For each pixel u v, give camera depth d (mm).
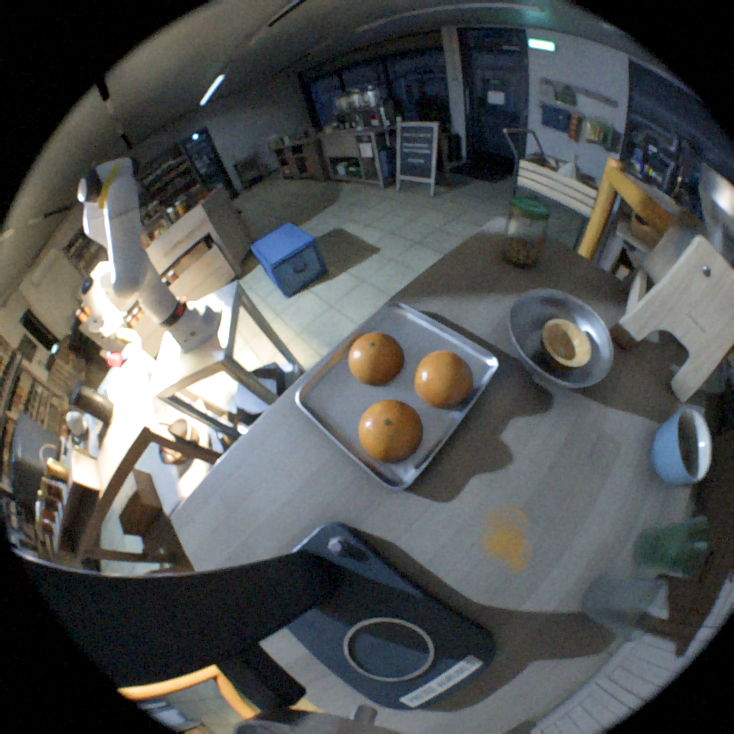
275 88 2751
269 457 299
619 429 245
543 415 276
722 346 125
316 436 305
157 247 1316
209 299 818
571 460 243
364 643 164
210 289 1886
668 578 456
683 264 138
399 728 87
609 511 201
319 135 2706
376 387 323
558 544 201
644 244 863
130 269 388
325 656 155
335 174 3181
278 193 3331
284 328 1657
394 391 317
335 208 2512
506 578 196
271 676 55
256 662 59
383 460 269
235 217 1919
